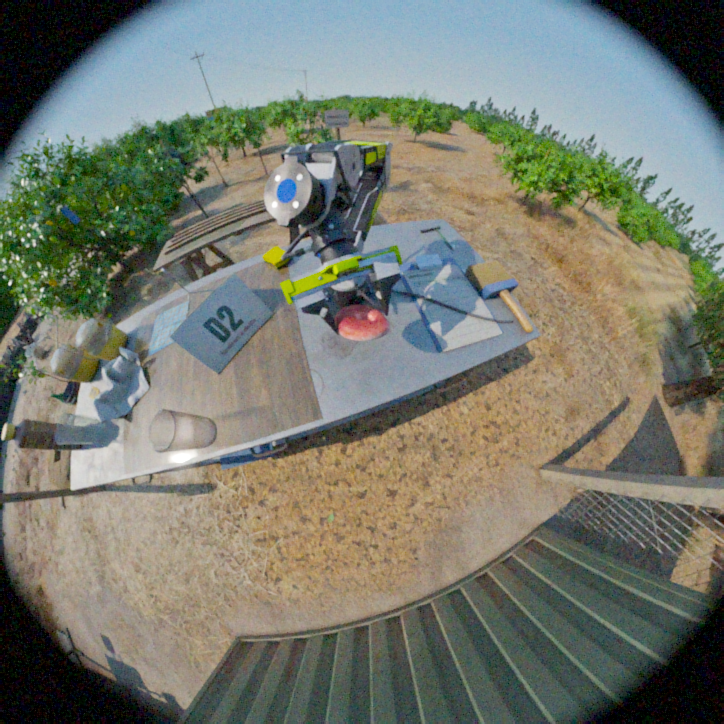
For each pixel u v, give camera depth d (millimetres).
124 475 267
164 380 372
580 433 999
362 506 943
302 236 235
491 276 483
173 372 382
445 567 790
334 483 989
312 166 153
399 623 590
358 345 424
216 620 538
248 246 1785
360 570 788
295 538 848
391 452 1068
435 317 453
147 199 1341
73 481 218
